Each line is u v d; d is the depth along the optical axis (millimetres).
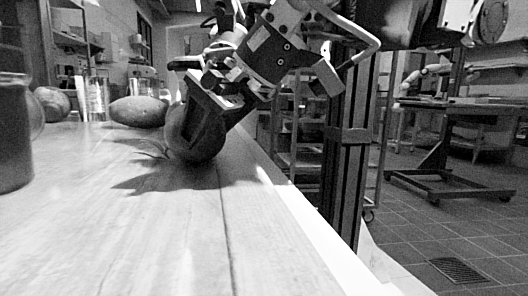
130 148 399
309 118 1715
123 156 352
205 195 231
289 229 179
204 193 236
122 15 5638
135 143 436
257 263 142
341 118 462
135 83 689
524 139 3473
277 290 123
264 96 337
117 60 4883
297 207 216
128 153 369
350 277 135
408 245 1633
